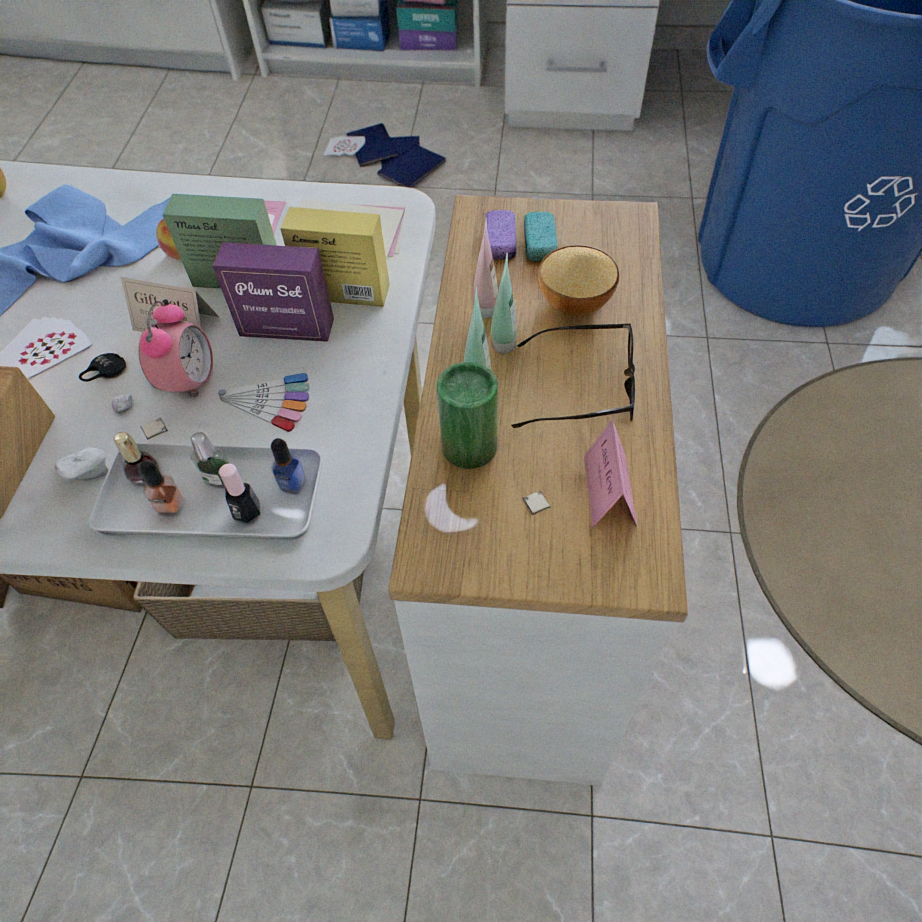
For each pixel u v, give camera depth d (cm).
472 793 141.4
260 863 135.7
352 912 131.3
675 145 259.1
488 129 266.3
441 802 140.6
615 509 89.3
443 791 141.6
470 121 269.2
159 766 145.2
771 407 193.2
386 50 281.0
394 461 184.9
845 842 136.8
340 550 85.4
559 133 264.3
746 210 193.7
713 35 179.6
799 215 183.7
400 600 85.1
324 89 281.4
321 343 104.0
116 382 100.2
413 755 145.3
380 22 272.8
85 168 126.9
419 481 91.9
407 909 131.3
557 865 134.7
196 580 85.2
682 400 194.9
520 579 84.2
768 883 133.2
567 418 93.1
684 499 177.6
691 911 130.9
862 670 153.7
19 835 139.5
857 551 168.9
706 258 218.5
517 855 135.6
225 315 107.3
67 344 103.9
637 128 265.2
